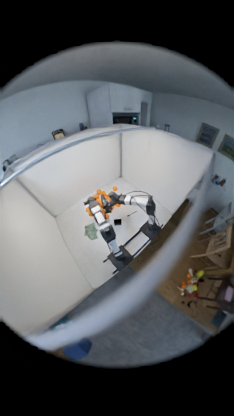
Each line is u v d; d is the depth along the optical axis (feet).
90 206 2.184
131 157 3.727
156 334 1.921
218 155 3.968
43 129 2.724
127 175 4.725
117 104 2.521
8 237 0.802
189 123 4.253
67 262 2.149
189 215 0.464
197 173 1.985
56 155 2.335
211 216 5.988
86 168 3.433
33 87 1.113
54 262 1.597
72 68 0.954
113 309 0.237
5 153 2.055
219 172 4.513
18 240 0.986
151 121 6.343
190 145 1.717
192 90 1.894
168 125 5.360
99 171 3.978
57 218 3.704
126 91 2.212
